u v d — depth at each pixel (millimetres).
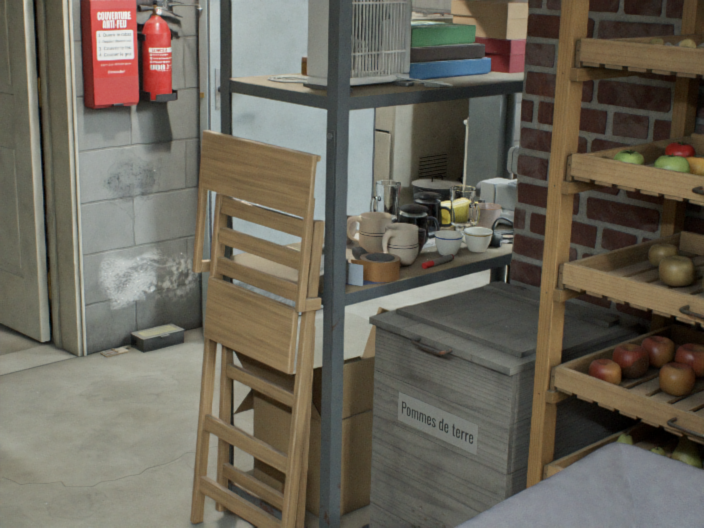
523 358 2513
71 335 4366
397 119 6260
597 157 2237
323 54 2689
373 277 2834
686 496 1837
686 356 2451
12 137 4337
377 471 2873
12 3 4163
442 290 5315
